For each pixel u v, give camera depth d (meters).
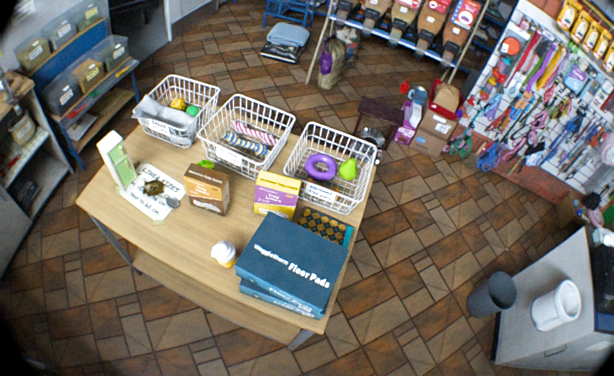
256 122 1.249
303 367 1.404
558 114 1.775
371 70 3.176
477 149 2.497
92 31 1.602
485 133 2.305
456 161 2.565
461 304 1.757
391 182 2.272
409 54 3.634
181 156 1.119
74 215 1.602
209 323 1.454
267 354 1.415
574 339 0.899
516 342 1.331
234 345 1.410
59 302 1.242
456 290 1.816
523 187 2.567
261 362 1.382
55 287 1.285
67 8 1.440
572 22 1.224
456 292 1.807
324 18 3.824
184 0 2.789
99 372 1.092
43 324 1.114
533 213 2.385
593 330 0.794
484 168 2.595
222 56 2.881
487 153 2.330
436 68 3.569
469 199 2.323
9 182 1.138
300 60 3.042
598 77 1.430
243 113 2.428
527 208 2.406
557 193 2.429
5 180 1.131
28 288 1.197
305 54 3.133
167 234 0.924
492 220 2.236
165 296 1.482
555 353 1.009
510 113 2.016
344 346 1.510
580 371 1.418
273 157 1.197
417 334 1.603
